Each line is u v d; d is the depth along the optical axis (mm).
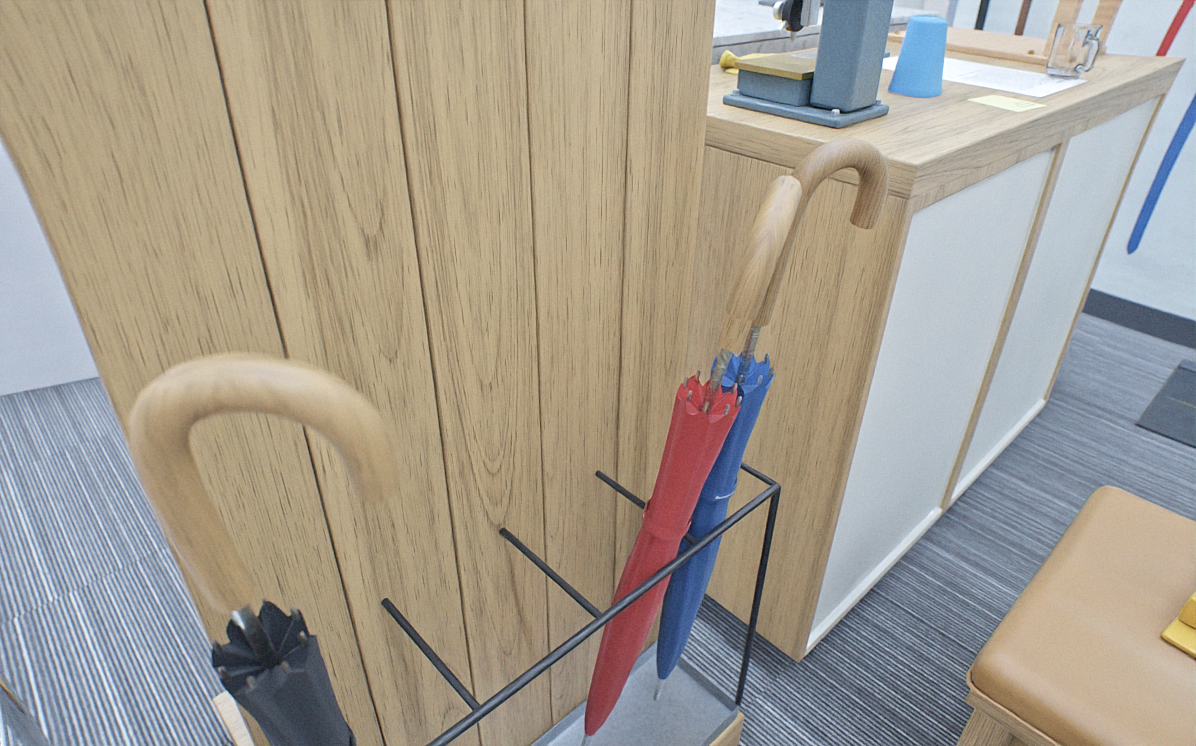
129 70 401
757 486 1068
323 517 620
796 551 1056
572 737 1059
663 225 777
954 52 1369
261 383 278
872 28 817
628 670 866
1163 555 865
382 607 712
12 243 1751
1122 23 2050
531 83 591
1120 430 1836
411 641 762
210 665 1233
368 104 506
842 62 832
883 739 1138
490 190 605
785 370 951
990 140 843
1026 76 1173
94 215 417
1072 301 1572
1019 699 727
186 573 550
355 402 299
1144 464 1721
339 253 535
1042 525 1545
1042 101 1013
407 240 569
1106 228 1512
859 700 1197
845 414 906
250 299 503
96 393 1921
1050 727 711
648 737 1060
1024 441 1795
